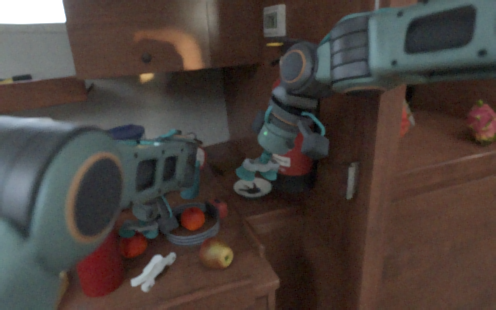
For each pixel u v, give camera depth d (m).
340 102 0.539
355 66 0.306
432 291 0.811
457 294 0.854
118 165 0.219
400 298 0.775
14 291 0.150
